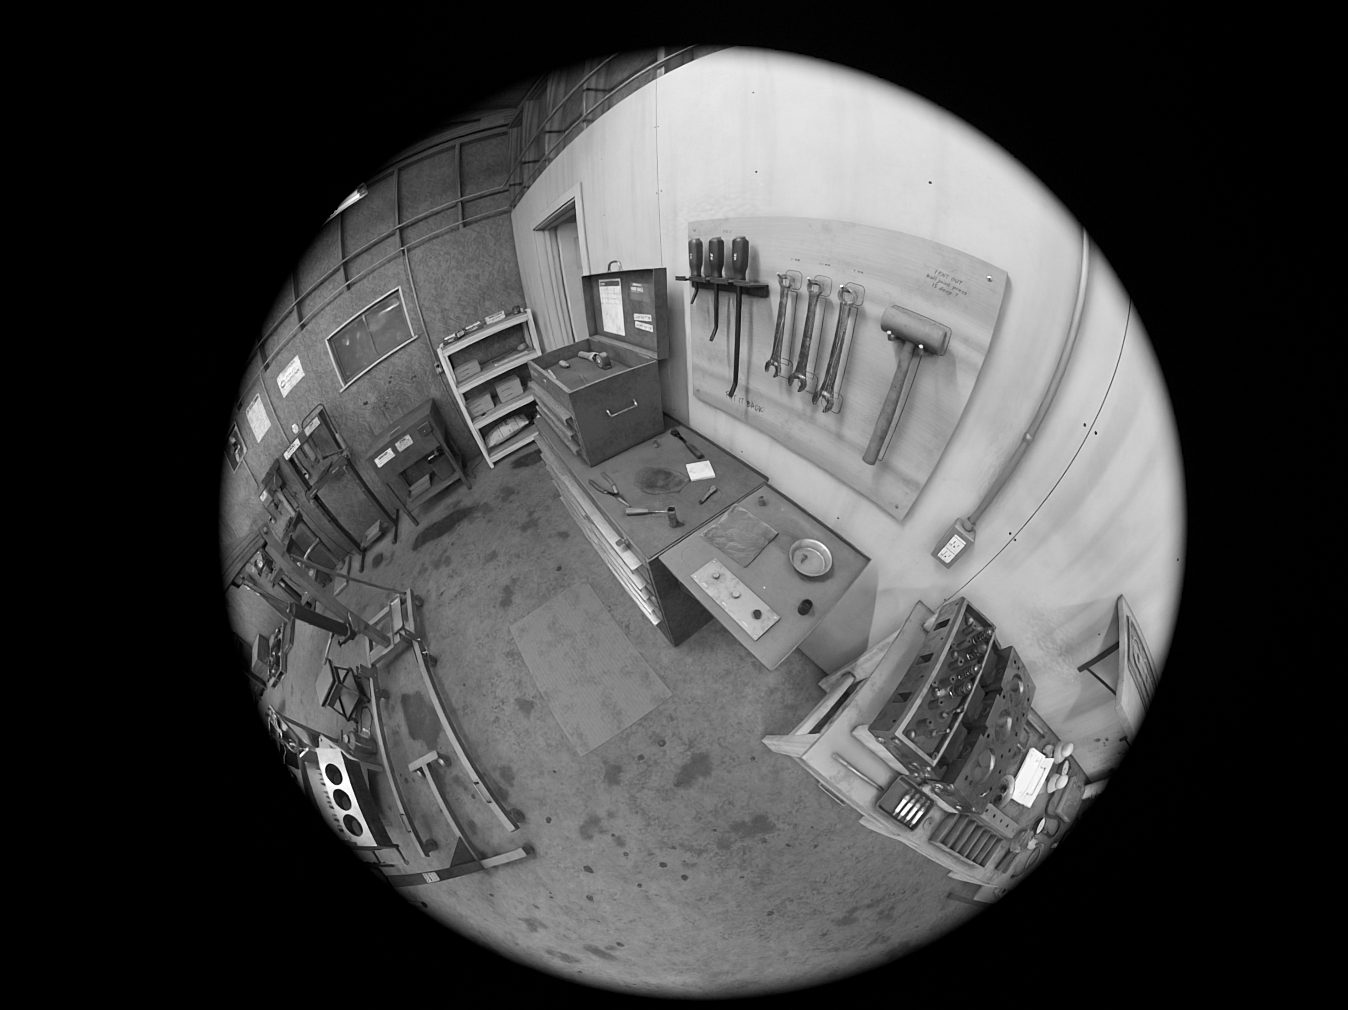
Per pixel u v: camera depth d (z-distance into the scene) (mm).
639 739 1205
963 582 571
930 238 248
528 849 669
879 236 308
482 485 2416
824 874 640
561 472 1100
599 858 739
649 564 777
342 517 1643
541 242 1305
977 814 222
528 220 1176
